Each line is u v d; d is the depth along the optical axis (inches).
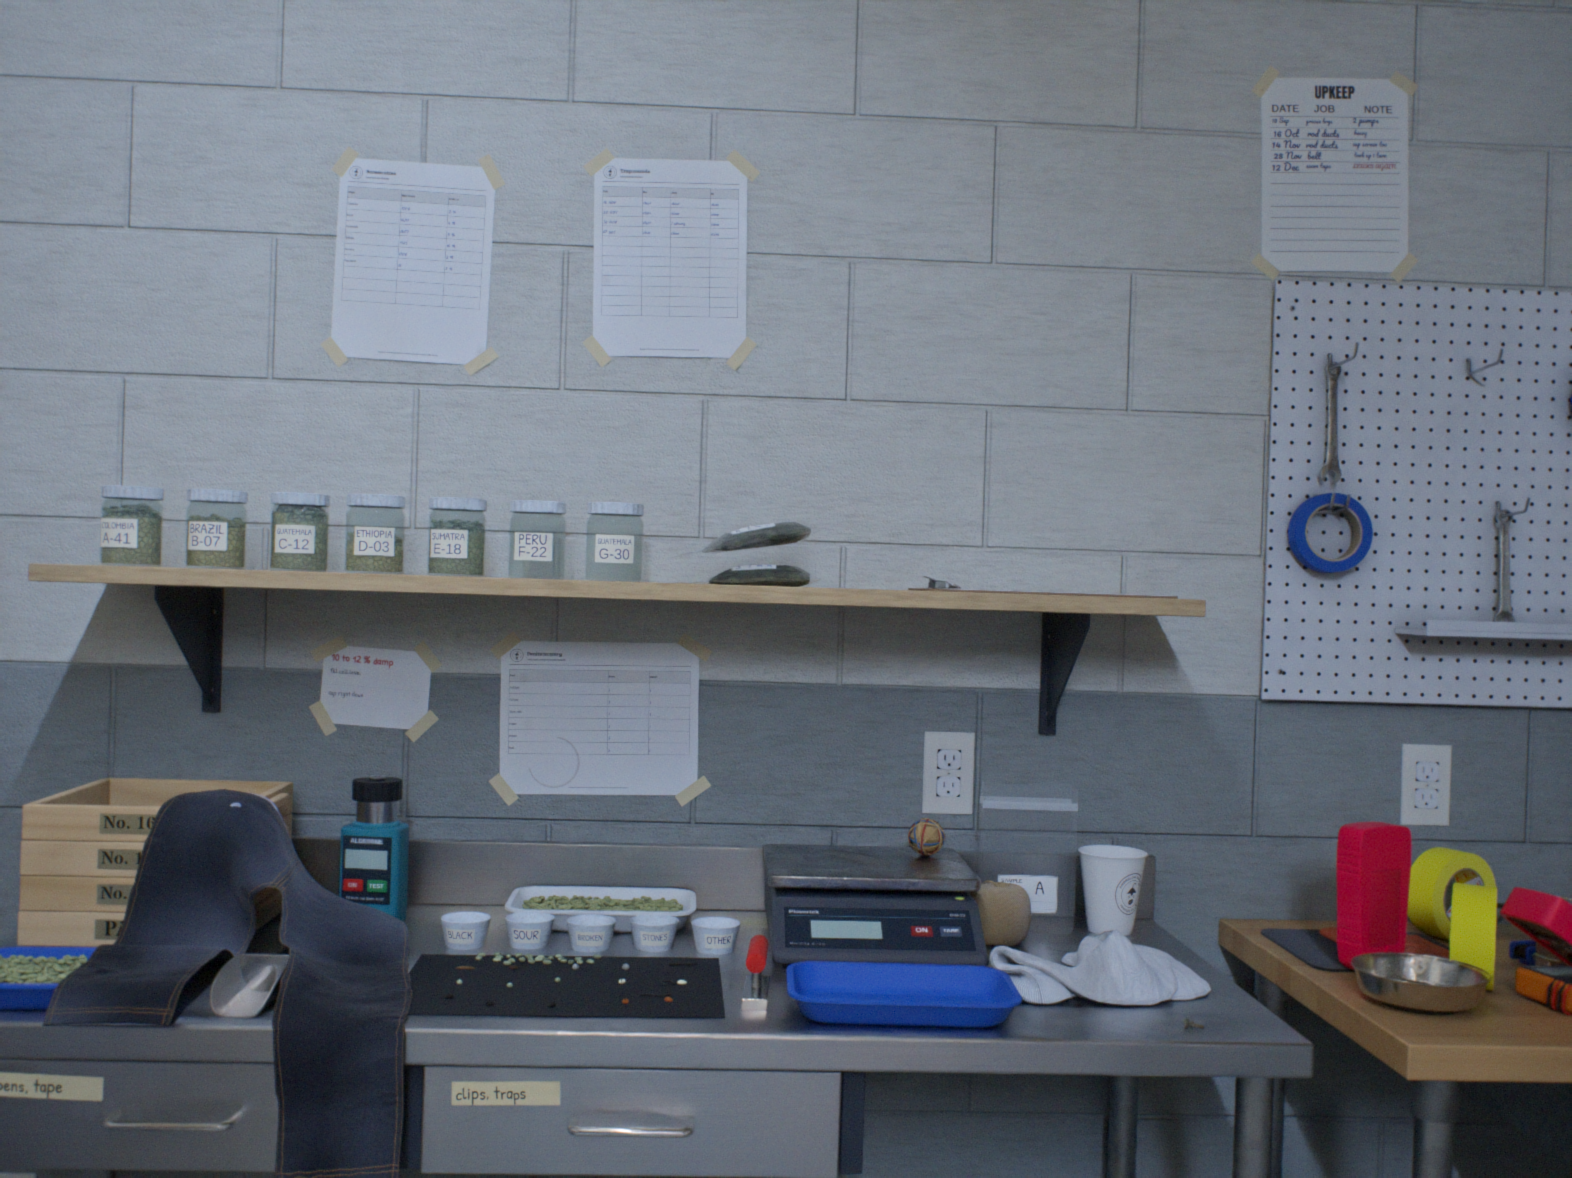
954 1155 84.81
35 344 82.02
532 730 83.38
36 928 69.93
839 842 84.36
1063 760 84.93
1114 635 85.02
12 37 81.83
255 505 82.66
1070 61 84.64
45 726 82.21
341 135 82.73
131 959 64.56
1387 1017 65.90
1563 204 86.08
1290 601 84.49
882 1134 84.60
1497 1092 74.03
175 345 82.38
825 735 84.27
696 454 83.80
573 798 83.62
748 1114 61.02
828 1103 61.17
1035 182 84.60
